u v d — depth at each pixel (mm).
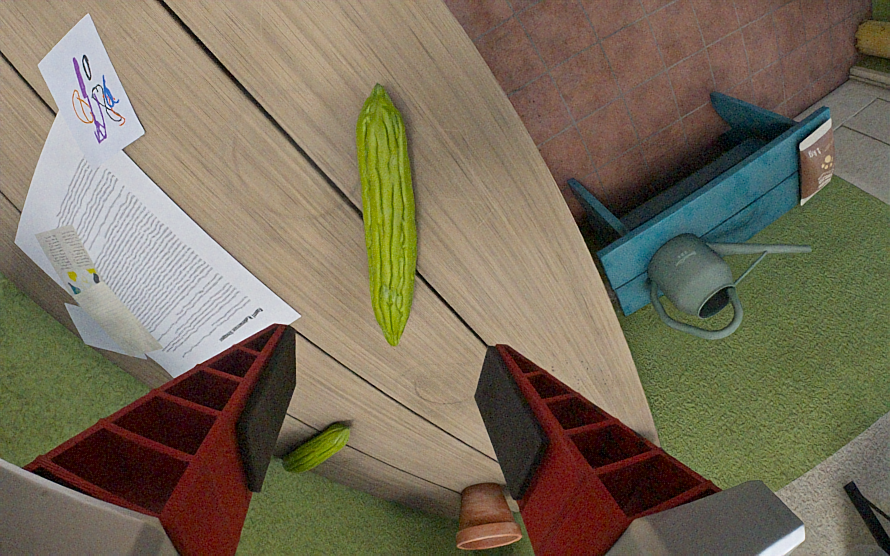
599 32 840
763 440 521
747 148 830
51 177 192
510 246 276
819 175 615
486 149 226
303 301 295
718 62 868
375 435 447
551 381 65
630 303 924
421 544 640
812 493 384
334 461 496
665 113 995
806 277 637
